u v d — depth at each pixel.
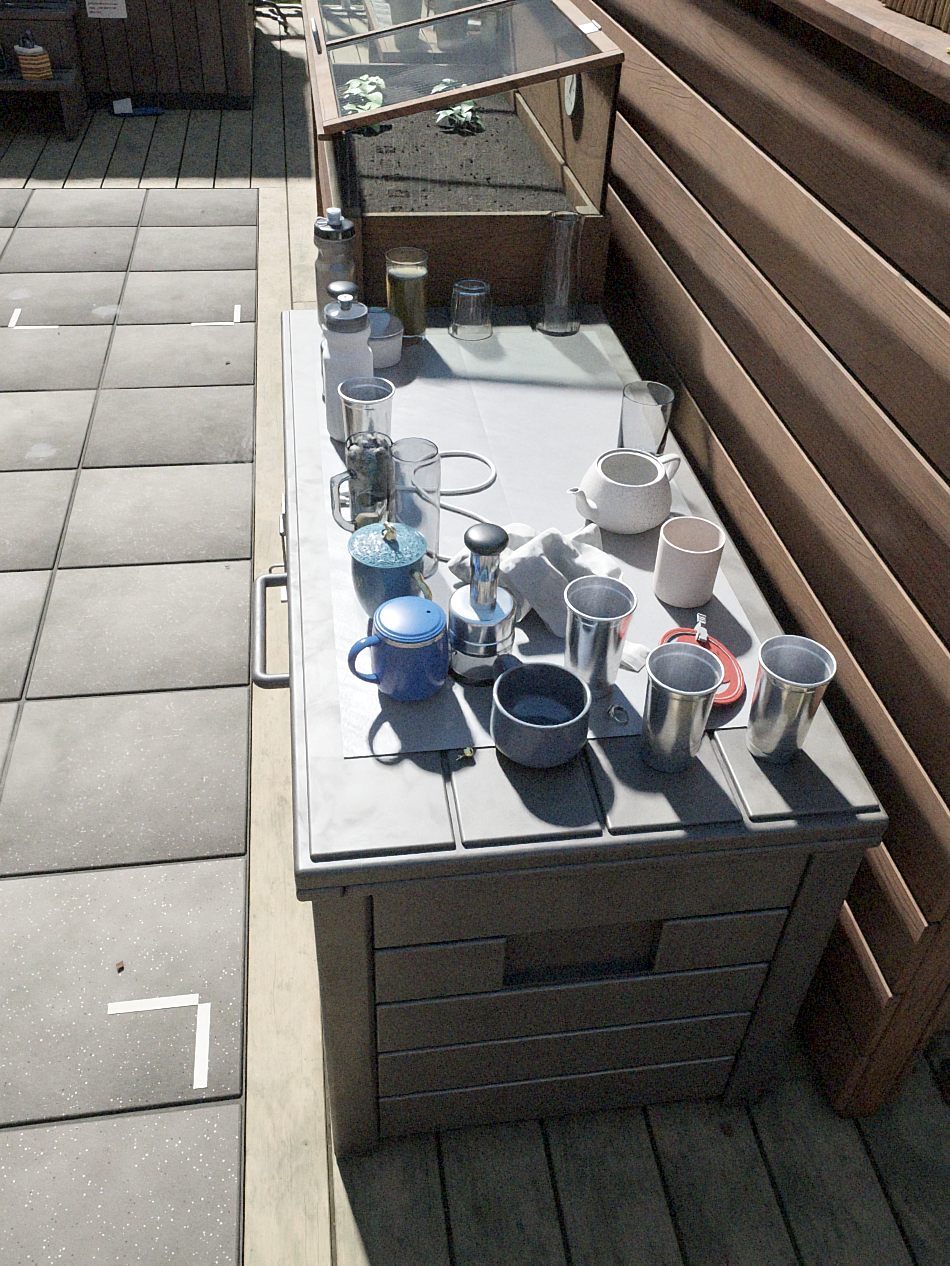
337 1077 1.330
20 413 2.964
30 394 3.047
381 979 1.225
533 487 1.598
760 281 1.585
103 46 5.047
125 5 4.944
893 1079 1.480
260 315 3.508
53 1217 1.398
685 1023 1.387
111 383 3.117
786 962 1.314
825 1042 1.529
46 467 2.761
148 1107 1.515
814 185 1.405
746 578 1.450
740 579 1.448
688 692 1.083
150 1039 1.588
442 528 1.507
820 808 1.143
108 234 3.986
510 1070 1.397
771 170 1.528
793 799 1.151
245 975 1.681
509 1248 1.391
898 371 1.232
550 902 1.180
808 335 1.445
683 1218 1.429
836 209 1.351
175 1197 1.422
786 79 1.465
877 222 1.258
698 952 1.286
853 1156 1.501
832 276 1.371
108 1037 1.588
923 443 1.191
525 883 1.152
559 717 1.207
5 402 3.006
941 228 1.134
